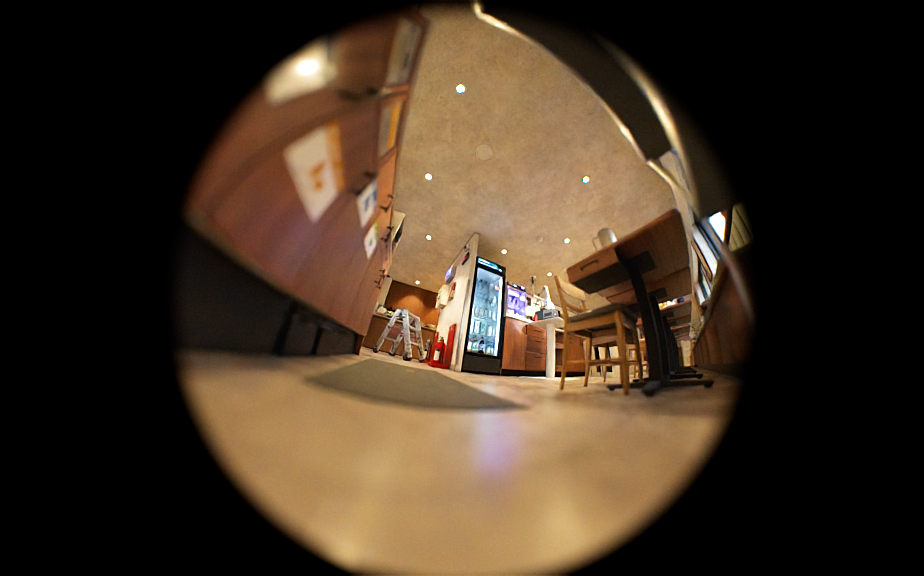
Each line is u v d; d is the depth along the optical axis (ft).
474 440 0.617
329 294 1.497
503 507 0.218
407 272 14.204
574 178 4.759
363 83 0.514
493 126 3.792
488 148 4.537
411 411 0.886
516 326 7.906
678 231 1.255
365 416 0.630
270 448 0.177
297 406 0.442
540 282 12.405
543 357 8.014
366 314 3.551
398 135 1.509
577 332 3.092
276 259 0.637
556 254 9.091
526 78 2.222
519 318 8.038
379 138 1.169
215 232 0.231
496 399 1.559
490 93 2.825
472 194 6.534
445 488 0.283
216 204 0.194
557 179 5.032
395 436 0.528
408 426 0.658
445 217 8.011
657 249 1.709
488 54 1.777
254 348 0.671
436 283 15.454
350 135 0.777
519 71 2.081
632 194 4.286
